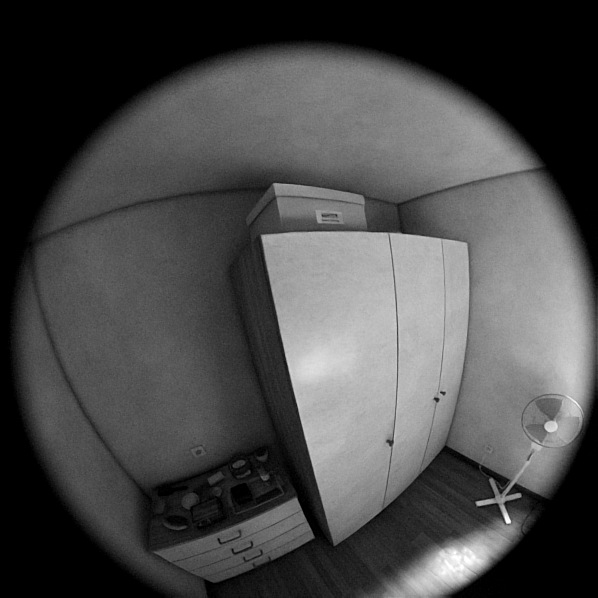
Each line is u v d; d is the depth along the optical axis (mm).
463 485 1215
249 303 736
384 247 644
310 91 318
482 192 834
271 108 369
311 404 612
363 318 650
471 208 947
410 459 1180
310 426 629
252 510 804
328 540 1119
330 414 663
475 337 1225
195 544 641
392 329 740
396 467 1085
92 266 611
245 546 801
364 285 626
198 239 846
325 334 586
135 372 803
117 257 668
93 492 481
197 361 960
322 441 673
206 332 959
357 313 633
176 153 450
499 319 1025
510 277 883
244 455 1125
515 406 989
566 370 638
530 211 626
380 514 1244
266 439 1254
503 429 1084
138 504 743
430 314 882
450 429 1579
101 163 318
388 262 666
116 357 743
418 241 744
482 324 1152
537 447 685
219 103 305
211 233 870
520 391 948
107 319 696
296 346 546
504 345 1026
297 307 525
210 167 605
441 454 1620
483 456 1257
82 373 652
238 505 830
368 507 1062
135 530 585
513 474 975
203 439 1038
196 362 958
